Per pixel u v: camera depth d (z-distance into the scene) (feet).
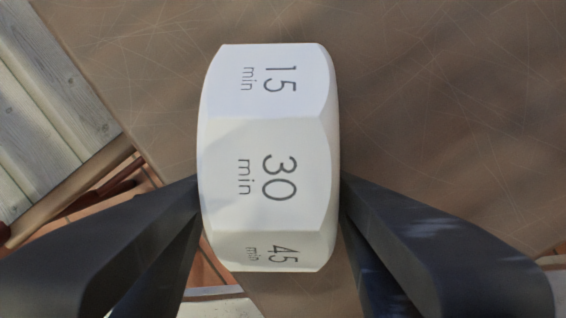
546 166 0.578
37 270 0.208
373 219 0.299
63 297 0.196
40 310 0.194
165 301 0.323
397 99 0.572
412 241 0.245
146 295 0.326
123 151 1.568
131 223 0.277
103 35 0.574
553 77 0.559
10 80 1.531
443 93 0.568
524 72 0.559
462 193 0.589
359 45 0.563
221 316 1.325
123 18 0.569
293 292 0.623
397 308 0.319
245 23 0.564
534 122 0.569
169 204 0.319
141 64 0.578
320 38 0.563
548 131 0.570
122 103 0.588
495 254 0.222
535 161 0.578
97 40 0.575
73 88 1.527
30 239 3.263
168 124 0.590
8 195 1.604
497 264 0.211
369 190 0.351
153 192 0.348
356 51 0.564
